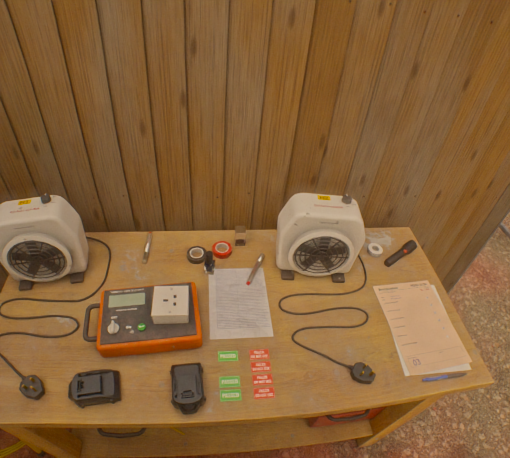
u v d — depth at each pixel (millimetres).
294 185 1118
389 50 828
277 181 1096
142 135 931
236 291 972
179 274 1001
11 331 802
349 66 853
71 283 933
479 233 1400
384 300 982
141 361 791
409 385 789
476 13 768
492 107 967
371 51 825
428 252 1459
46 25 695
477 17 775
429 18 773
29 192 1012
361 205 1207
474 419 1523
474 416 1534
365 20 770
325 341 874
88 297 904
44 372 737
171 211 1140
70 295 907
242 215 1184
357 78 877
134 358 795
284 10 742
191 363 785
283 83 871
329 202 912
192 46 781
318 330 897
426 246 1419
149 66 803
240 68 833
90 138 918
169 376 771
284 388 773
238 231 1069
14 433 831
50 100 822
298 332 889
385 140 1022
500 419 1524
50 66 761
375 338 887
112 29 727
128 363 783
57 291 912
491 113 981
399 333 900
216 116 918
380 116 965
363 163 1081
